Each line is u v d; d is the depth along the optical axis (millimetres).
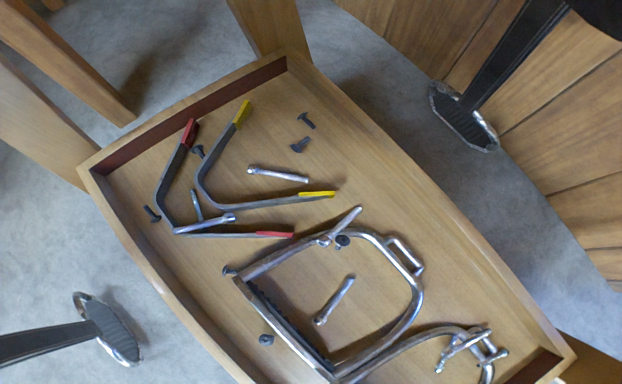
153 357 471
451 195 530
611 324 465
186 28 618
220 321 322
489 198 528
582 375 247
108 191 338
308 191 353
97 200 315
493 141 420
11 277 500
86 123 571
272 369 309
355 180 355
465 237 310
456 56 479
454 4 394
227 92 358
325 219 346
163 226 346
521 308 295
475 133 512
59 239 519
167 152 365
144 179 358
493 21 364
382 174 356
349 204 349
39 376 456
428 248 337
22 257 510
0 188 543
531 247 506
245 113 362
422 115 564
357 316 322
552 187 489
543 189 514
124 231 308
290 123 371
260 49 339
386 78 582
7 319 481
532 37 203
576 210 465
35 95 210
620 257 422
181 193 354
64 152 293
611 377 229
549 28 197
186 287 330
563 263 497
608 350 454
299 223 345
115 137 562
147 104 576
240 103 378
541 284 490
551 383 444
